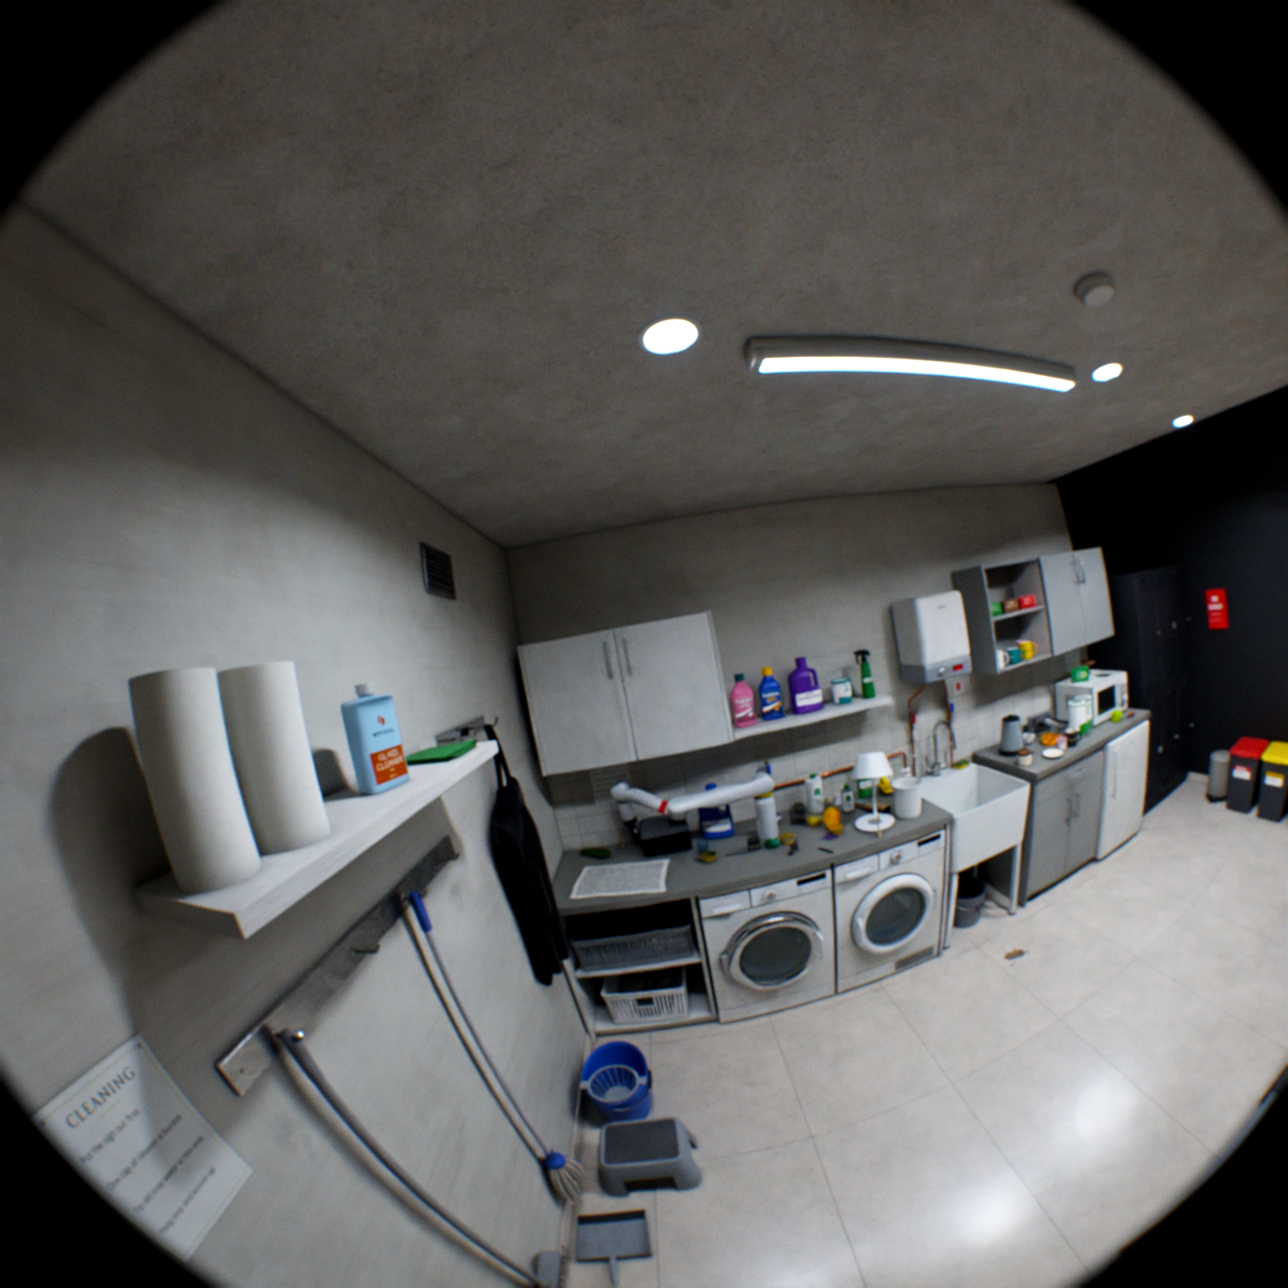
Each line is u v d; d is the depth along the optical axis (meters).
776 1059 1.467
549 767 2.083
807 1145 0.955
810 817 2.132
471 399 0.940
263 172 0.218
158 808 0.274
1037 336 0.773
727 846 2.098
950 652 2.117
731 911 1.747
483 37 0.160
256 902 0.289
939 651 2.116
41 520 0.191
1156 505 2.082
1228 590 1.510
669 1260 0.538
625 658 2.089
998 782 2.071
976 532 2.416
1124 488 2.380
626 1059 1.501
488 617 1.930
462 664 1.539
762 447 1.576
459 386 0.874
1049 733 2.115
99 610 0.286
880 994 1.685
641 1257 0.558
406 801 0.631
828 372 1.055
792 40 0.185
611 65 0.231
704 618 2.093
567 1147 1.030
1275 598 1.071
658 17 0.164
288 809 0.426
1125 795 1.807
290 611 0.690
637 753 2.088
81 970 0.136
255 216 0.274
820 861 1.756
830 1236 0.521
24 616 0.174
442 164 0.330
